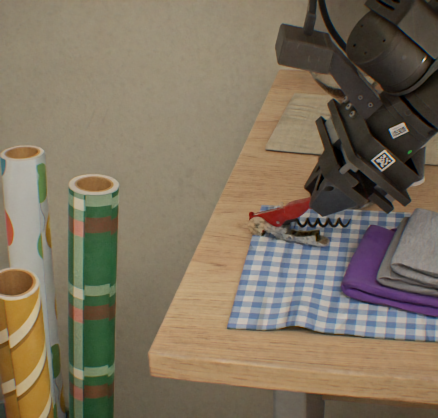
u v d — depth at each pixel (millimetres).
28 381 885
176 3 1304
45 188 1076
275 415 1191
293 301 832
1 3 1359
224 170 1411
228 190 1016
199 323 822
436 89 810
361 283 828
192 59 1339
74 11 1341
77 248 1005
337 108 880
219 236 939
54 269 1565
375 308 825
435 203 974
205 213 1453
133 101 1390
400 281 827
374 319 810
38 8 1351
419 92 815
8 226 1083
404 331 794
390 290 824
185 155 1413
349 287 830
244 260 901
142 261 1519
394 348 779
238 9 1289
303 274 874
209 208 1447
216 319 826
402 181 835
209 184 1428
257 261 894
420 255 838
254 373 777
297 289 850
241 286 861
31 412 908
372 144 815
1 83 1422
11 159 1046
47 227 1092
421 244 856
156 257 1510
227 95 1353
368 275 848
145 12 1320
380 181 821
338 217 954
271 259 896
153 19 1322
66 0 1336
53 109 1424
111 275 1026
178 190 1444
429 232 873
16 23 1369
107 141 1430
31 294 837
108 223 994
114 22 1337
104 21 1339
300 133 1111
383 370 756
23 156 1084
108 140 1429
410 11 763
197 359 783
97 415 1091
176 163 1423
